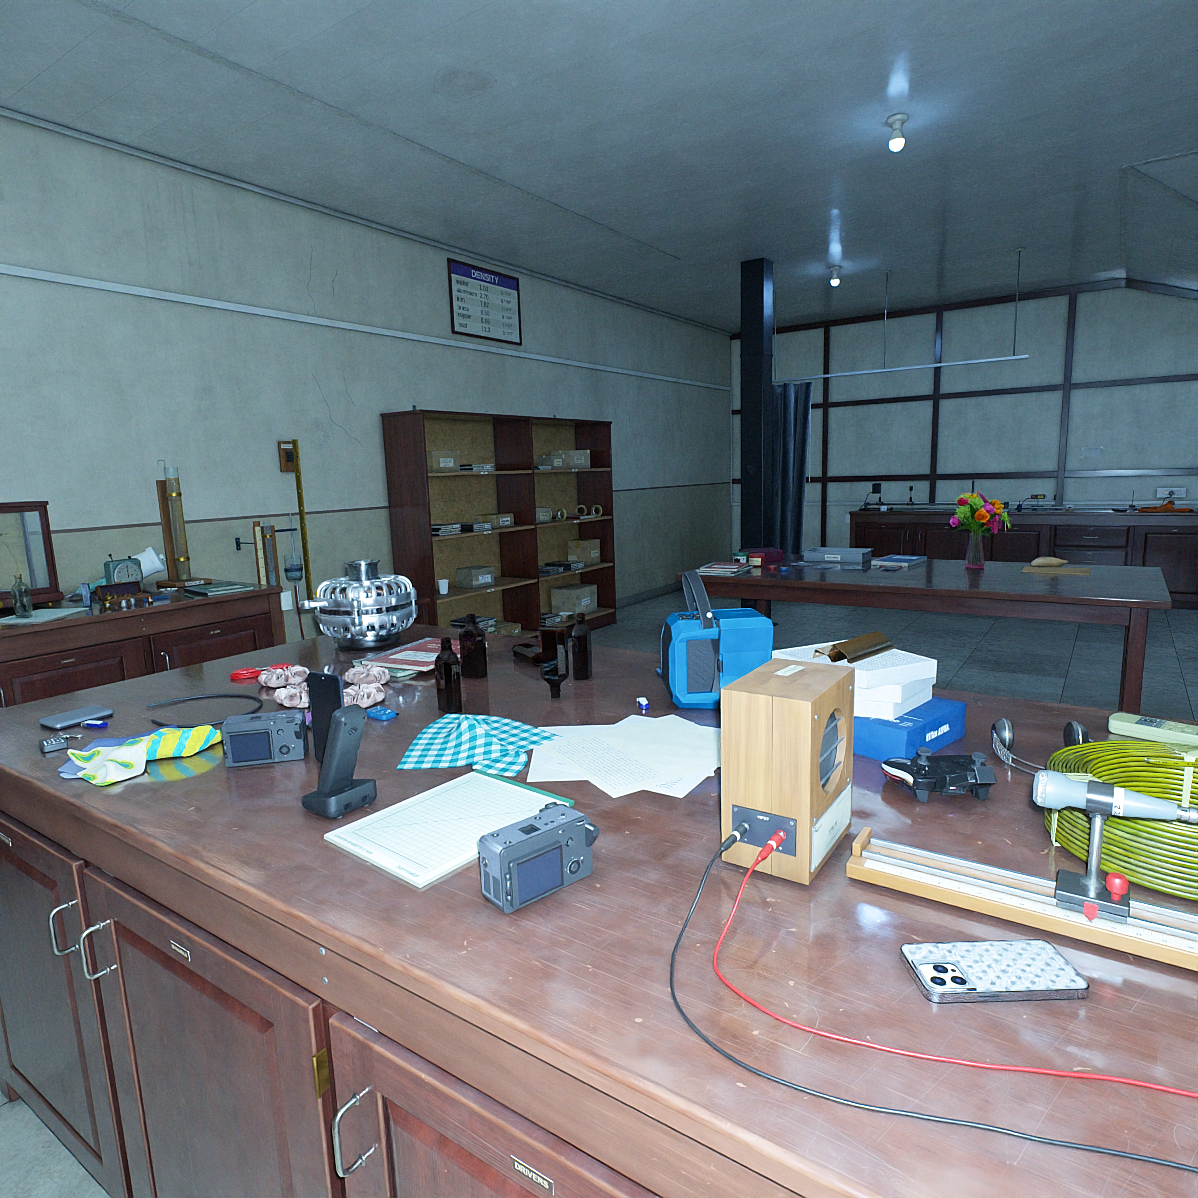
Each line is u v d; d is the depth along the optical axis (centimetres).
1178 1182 50.8
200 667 202.7
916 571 397.7
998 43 300.6
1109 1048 62.5
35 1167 155.4
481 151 385.0
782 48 299.0
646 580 805.0
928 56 308.5
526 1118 72.8
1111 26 291.2
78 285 353.7
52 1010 141.1
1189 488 706.6
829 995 69.8
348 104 332.2
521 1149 70.6
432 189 433.7
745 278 608.9
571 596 649.5
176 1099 114.5
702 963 74.9
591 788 117.1
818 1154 53.7
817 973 72.8
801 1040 64.4
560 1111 68.8
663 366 804.5
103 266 362.8
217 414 413.0
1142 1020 65.4
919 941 77.2
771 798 88.2
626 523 764.7
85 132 350.3
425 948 78.7
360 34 280.2
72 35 275.0
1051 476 765.2
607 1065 62.6
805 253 590.6
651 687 170.3
